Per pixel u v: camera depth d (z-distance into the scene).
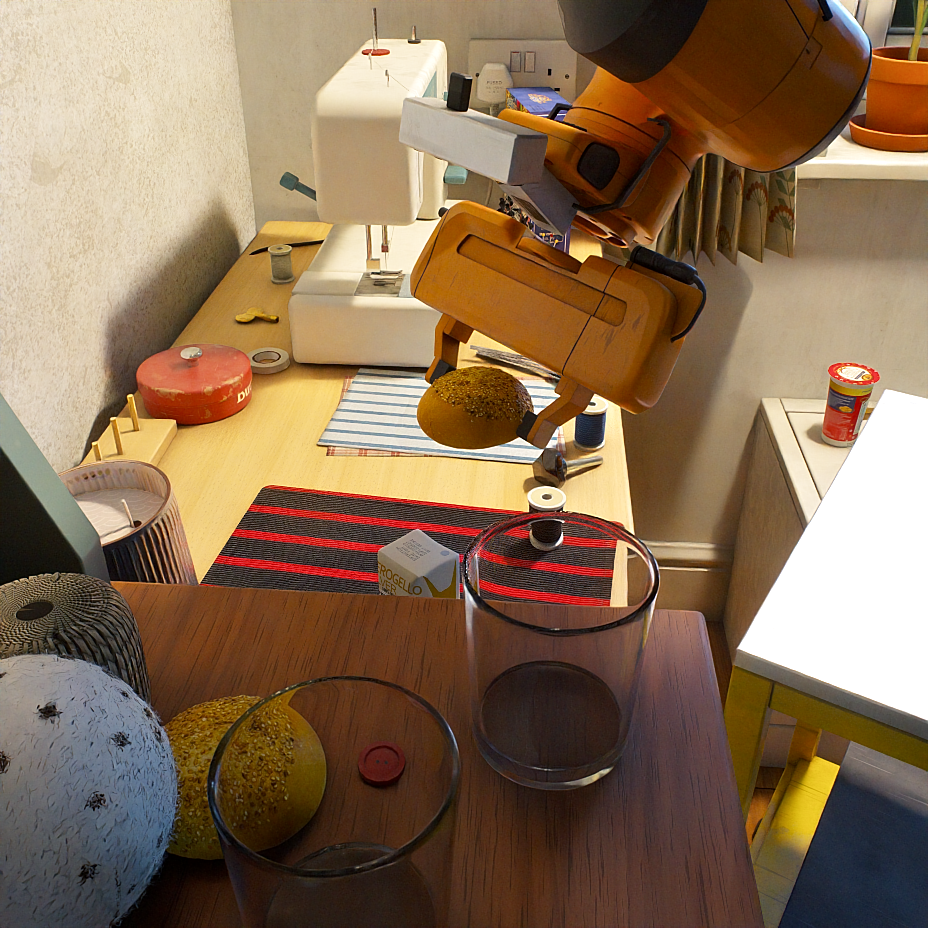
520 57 1.316
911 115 1.375
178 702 0.452
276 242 1.387
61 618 0.394
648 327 0.566
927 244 1.441
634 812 0.401
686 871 0.378
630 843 0.388
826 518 0.823
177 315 1.191
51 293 0.879
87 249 0.946
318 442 0.919
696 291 0.569
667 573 1.771
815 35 0.495
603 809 0.402
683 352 1.562
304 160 1.447
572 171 0.550
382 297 1.017
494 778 0.415
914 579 0.754
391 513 0.819
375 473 0.877
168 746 0.350
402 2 1.324
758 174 1.318
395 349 1.030
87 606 0.401
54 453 0.897
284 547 0.779
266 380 1.029
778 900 1.097
